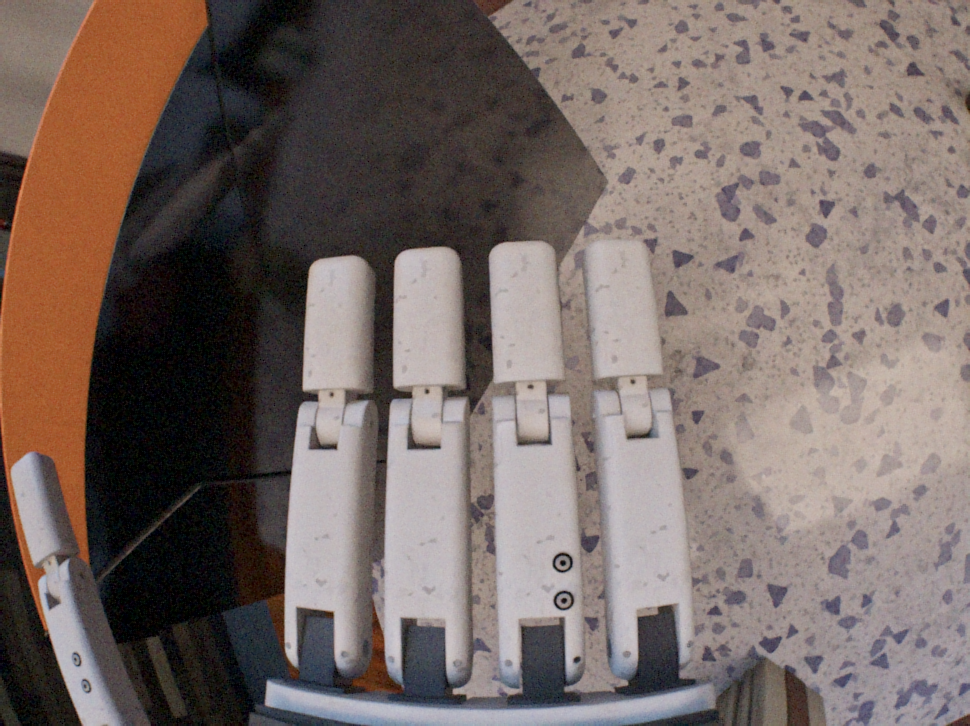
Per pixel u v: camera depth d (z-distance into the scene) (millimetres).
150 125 80
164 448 131
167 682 1619
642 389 80
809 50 176
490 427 283
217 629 2050
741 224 206
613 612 65
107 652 59
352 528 73
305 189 121
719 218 213
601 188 247
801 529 177
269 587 226
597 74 256
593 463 244
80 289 87
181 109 81
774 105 192
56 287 81
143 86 73
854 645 147
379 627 333
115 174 80
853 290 171
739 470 200
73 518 112
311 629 66
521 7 295
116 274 91
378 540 297
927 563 132
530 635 64
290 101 100
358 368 84
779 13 183
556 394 83
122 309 97
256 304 133
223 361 134
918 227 148
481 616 276
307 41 92
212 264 114
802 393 185
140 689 1461
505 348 81
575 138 201
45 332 83
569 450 75
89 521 114
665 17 228
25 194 62
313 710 50
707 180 217
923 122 138
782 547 182
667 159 230
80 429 104
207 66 79
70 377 95
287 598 67
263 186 110
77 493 111
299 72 97
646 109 237
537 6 286
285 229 124
